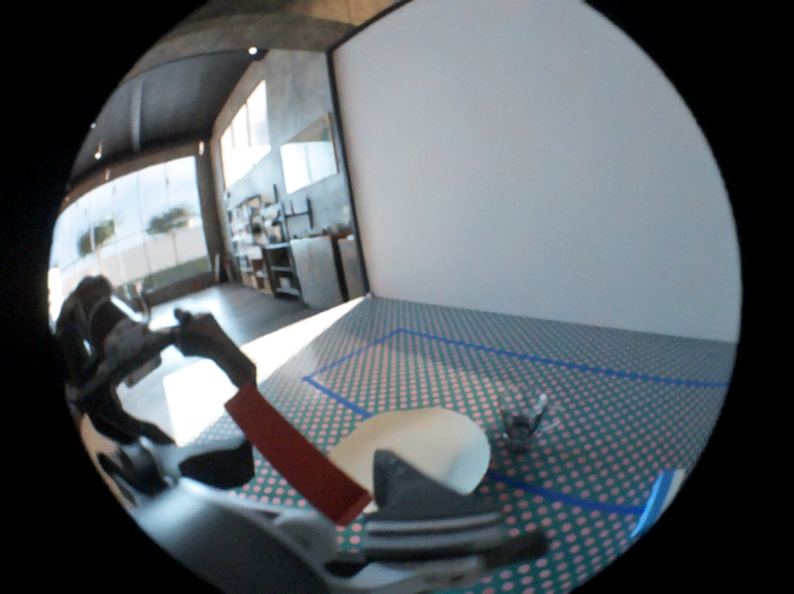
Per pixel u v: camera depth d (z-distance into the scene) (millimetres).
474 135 707
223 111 6320
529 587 143
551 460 314
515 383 503
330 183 3710
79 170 3636
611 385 413
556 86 504
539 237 678
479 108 666
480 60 602
